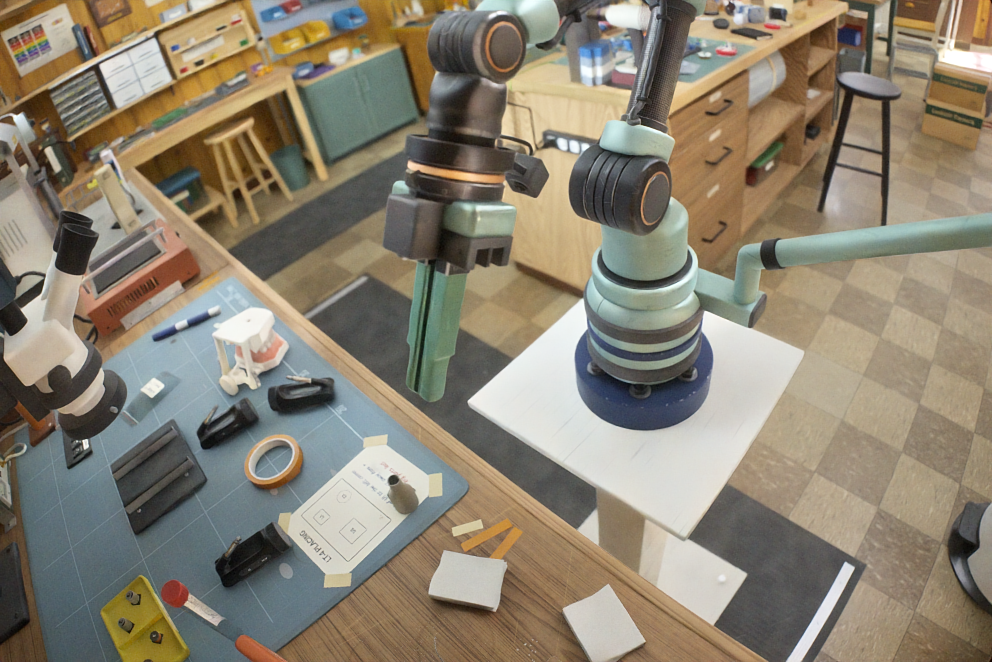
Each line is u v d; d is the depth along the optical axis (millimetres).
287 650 445
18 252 1057
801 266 2003
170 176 3176
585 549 476
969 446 1226
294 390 681
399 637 443
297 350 773
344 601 478
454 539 511
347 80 3473
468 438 1721
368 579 493
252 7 3151
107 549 556
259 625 465
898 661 897
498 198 335
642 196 449
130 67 2670
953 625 904
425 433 618
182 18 2722
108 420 523
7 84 2287
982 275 1710
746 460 1446
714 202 1700
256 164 3352
